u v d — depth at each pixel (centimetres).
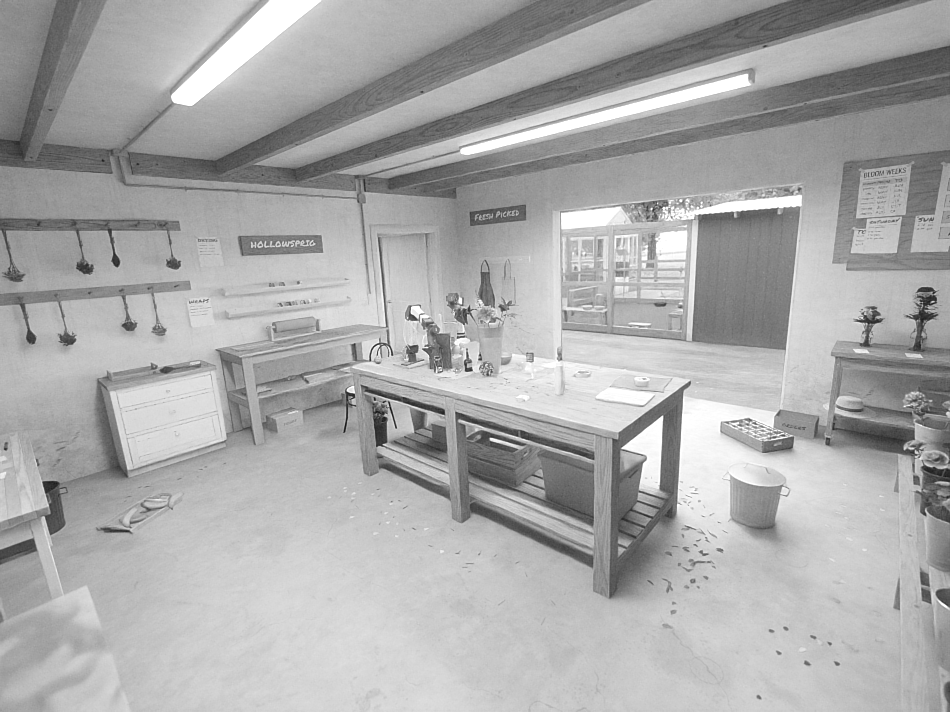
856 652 187.1
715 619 207.4
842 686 173.2
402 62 231.4
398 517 301.4
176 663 197.9
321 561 261.0
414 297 694.5
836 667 181.0
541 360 337.3
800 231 397.4
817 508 288.0
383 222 580.2
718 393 514.8
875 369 340.8
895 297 363.9
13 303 339.5
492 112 299.3
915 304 337.2
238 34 186.7
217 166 426.3
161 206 403.4
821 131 375.3
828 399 407.1
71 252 362.2
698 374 592.3
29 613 108.6
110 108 275.2
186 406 397.6
